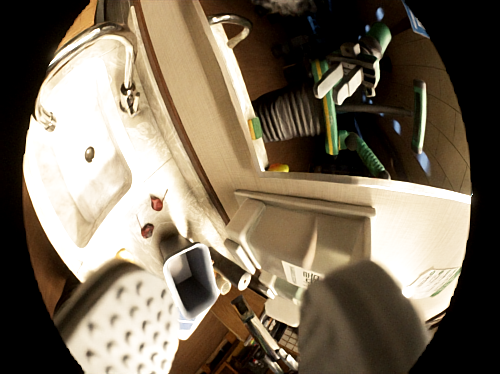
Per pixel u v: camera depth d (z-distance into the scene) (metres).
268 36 0.071
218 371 1.133
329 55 0.057
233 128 0.182
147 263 0.291
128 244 0.248
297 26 0.054
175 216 0.371
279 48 0.074
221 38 0.088
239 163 0.220
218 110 0.177
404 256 0.089
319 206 0.155
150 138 0.288
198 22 0.093
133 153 0.252
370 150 0.075
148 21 0.099
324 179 0.124
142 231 0.277
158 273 0.318
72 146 0.128
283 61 0.080
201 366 1.223
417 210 0.059
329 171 0.114
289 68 0.082
